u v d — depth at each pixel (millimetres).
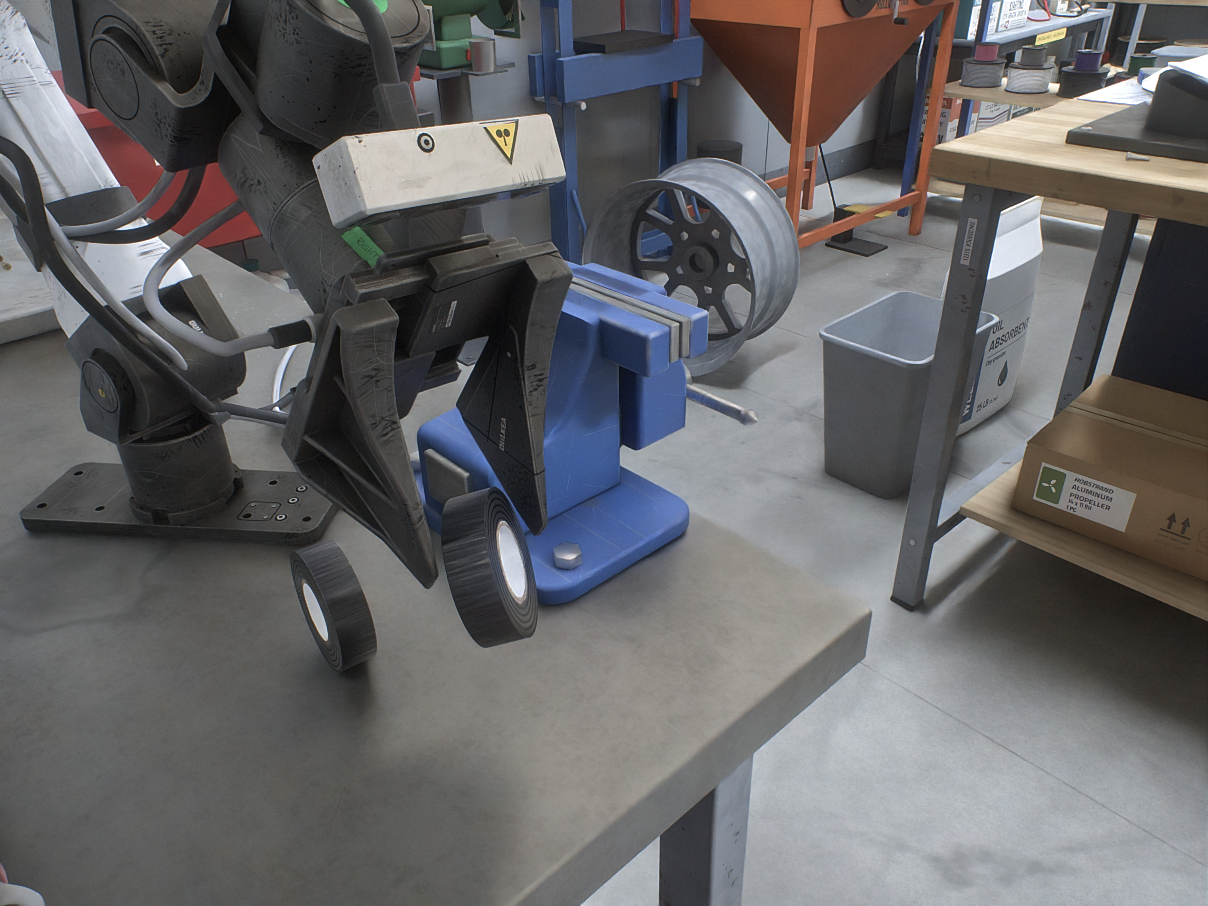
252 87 378
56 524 616
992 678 1732
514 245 392
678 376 633
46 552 603
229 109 415
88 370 544
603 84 2931
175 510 605
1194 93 1372
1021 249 2355
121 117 415
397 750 457
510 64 2689
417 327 380
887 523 2154
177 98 392
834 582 1976
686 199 3960
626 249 2929
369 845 413
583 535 582
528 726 468
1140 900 1361
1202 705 1672
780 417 2593
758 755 1588
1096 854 1423
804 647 513
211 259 1079
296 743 463
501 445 430
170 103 390
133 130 414
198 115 400
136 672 508
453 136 331
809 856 1424
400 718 475
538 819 422
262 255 2777
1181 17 5915
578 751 454
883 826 1467
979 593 1938
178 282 559
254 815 428
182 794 439
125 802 436
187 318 560
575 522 594
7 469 691
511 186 347
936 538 1849
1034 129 1545
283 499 630
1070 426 1819
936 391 1663
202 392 568
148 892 397
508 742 460
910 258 3664
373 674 502
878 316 2316
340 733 468
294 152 395
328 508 619
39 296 978
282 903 391
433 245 363
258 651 520
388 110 326
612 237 2839
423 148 323
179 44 398
